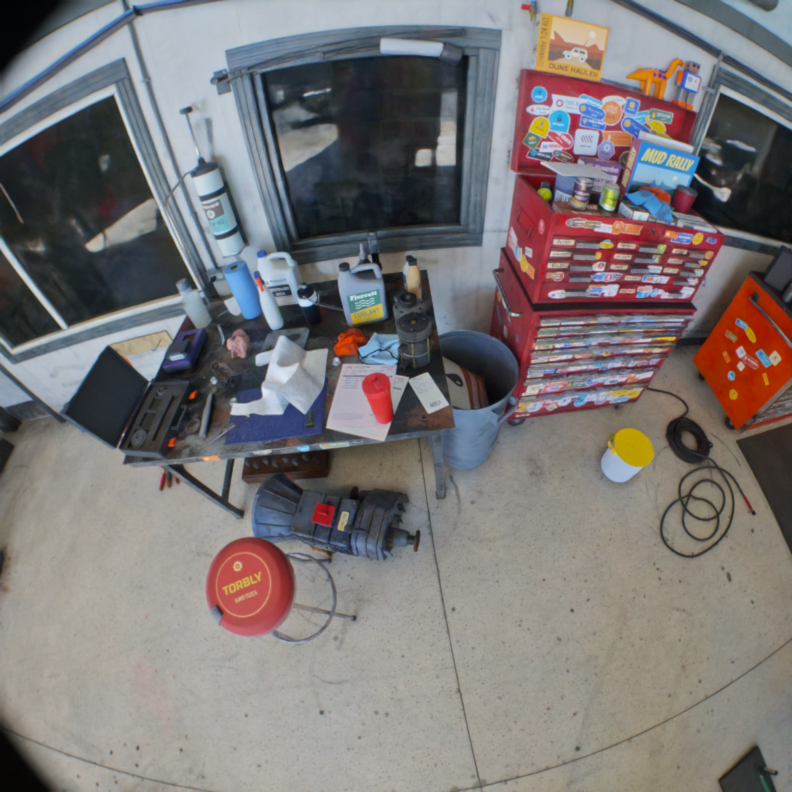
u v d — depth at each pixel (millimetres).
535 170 1350
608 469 1975
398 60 2931
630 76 1015
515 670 1352
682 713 1173
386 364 1263
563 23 822
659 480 2017
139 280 3123
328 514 1409
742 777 877
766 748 965
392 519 1571
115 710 845
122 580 1290
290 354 1191
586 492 1951
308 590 1498
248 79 808
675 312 1511
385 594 1538
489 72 1011
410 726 1154
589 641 1441
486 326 2240
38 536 1251
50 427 1776
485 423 1582
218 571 911
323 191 2150
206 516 1641
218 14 579
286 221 1379
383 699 1222
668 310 1484
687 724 1132
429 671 1327
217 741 932
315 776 936
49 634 930
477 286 1960
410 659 1355
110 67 526
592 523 1835
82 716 743
